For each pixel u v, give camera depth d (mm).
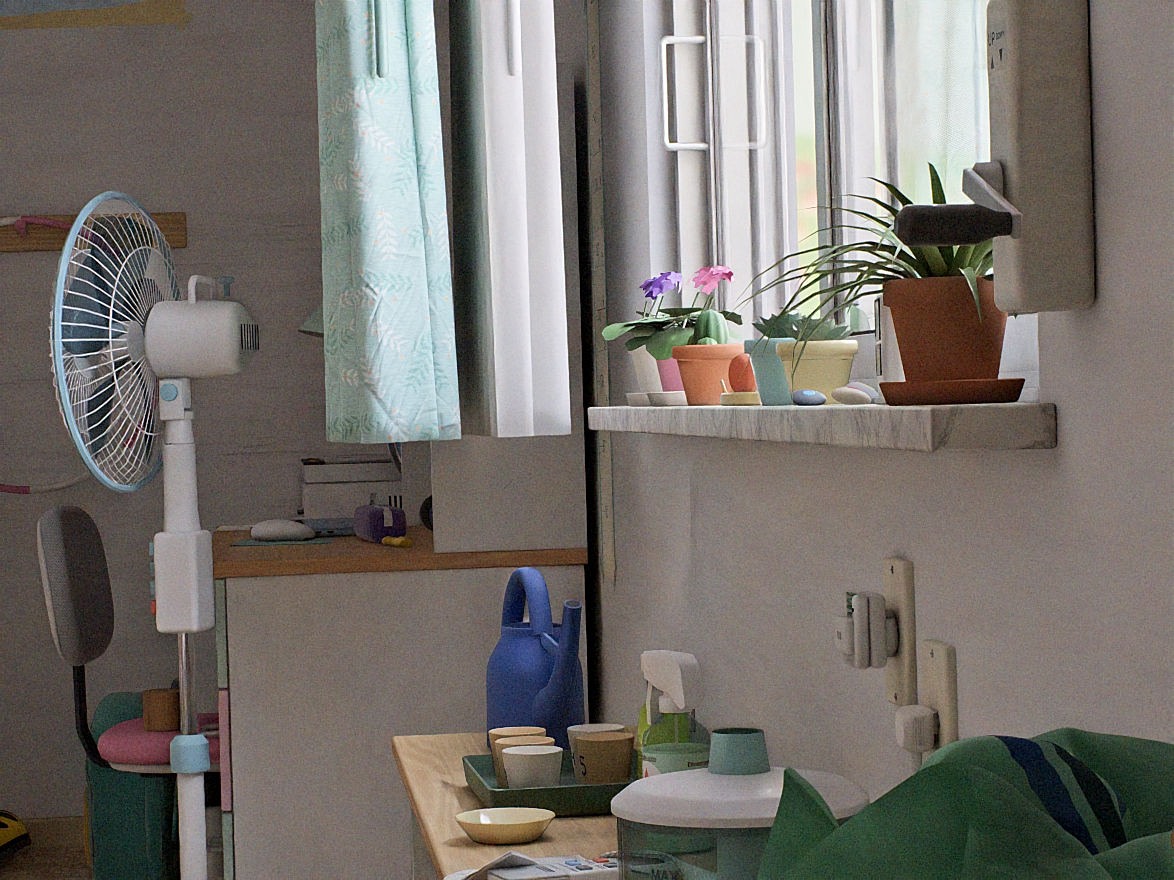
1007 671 1896
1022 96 1655
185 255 6080
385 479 5674
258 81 6096
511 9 3533
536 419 3582
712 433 2604
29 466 6044
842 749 2458
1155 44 1543
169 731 4824
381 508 4563
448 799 2814
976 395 1875
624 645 3970
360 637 4183
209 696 6096
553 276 3571
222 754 4163
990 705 1944
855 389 2232
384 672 4188
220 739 4162
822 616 2530
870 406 1930
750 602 2909
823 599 2523
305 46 6107
